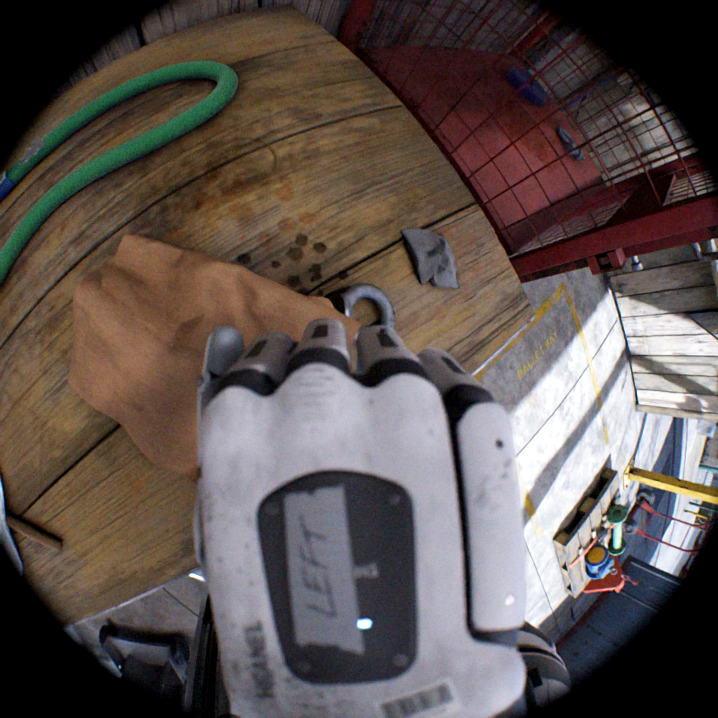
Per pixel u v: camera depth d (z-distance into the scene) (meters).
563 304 1.551
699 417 1.242
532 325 1.459
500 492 0.051
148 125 0.189
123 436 0.194
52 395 0.171
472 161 0.431
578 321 1.599
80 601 0.157
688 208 0.139
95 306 0.137
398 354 0.078
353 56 0.247
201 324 0.183
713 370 1.038
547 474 1.531
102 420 0.188
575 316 1.588
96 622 0.758
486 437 0.058
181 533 0.205
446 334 0.273
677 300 1.193
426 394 0.064
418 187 0.266
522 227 0.459
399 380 0.066
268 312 0.195
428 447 0.057
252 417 0.062
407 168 0.263
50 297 0.170
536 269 0.394
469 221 0.283
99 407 0.181
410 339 0.262
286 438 0.059
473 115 0.439
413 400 0.062
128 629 0.825
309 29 0.230
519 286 0.302
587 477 1.693
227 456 0.057
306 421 0.059
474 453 0.056
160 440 0.188
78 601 0.156
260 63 0.217
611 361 1.750
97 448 0.185
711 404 1.104
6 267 0.139
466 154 0.428
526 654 0.099
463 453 0.056
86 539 0.173
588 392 1.644
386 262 0.256
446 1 0.295
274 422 0.062
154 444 0.188
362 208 0.250
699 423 3.213
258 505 0.050
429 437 0.058
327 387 0.064
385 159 0.256
